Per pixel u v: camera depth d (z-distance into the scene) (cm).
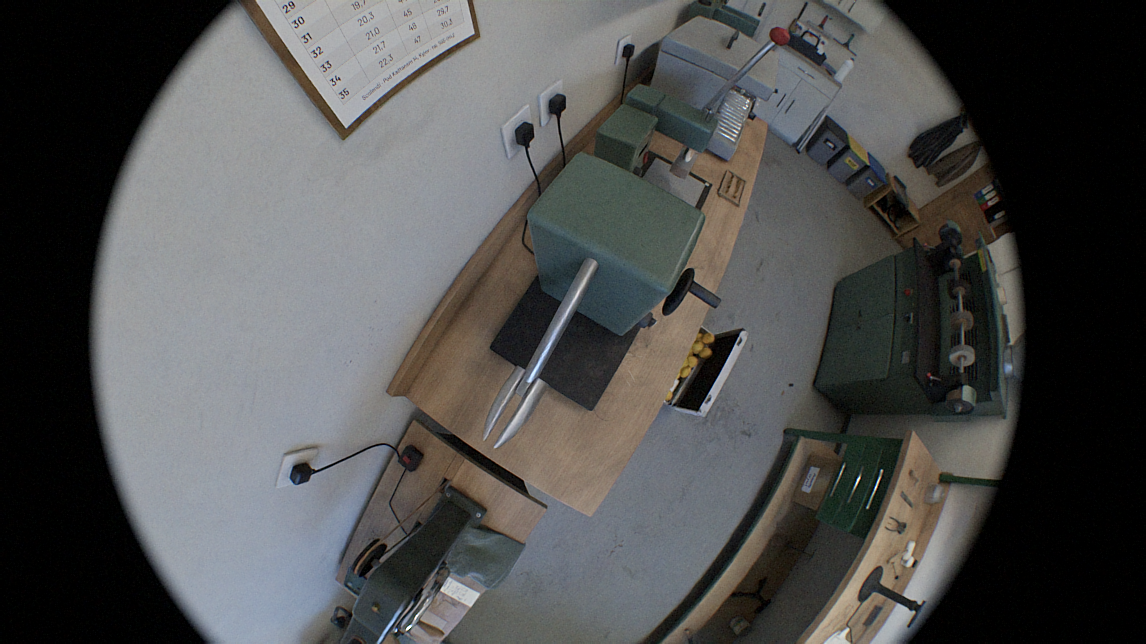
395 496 66.9
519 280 65.5
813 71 104.3
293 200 19.3
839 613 39.0
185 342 12.5
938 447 53.7
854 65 83.6
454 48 22.3
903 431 83.0
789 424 139.7
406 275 44.4
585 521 133.4
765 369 146.7
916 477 45.9
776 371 146.3
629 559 127.9
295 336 27.7
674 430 141.9
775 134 187.0
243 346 20.2
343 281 32.0
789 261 160.2
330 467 45.9
